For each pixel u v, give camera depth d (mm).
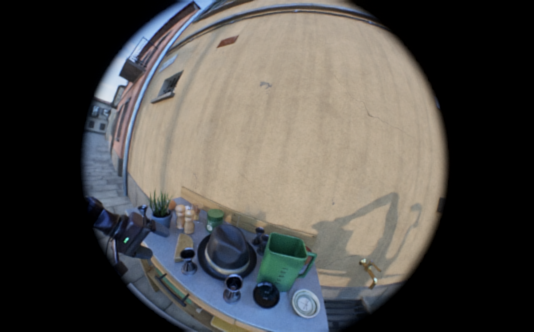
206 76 721
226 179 609
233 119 617
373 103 413
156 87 1043
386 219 369
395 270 282
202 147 669
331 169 473
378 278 318
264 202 547
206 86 707
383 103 394
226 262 260
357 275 373
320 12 470
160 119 877
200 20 1056
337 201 457
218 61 704
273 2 629
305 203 497
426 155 292
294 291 222
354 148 446
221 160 623
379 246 361
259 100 581
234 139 608
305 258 219
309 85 512
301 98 522
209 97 685
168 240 296
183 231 382
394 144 377
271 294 186
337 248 434
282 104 546
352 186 441
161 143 831
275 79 563
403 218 330
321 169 486
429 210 254
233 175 598
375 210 396
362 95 431
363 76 423
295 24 543
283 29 569
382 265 330
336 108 473
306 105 514
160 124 867
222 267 254
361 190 427
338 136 469
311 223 482
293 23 548
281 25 576
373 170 413
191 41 939
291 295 207
